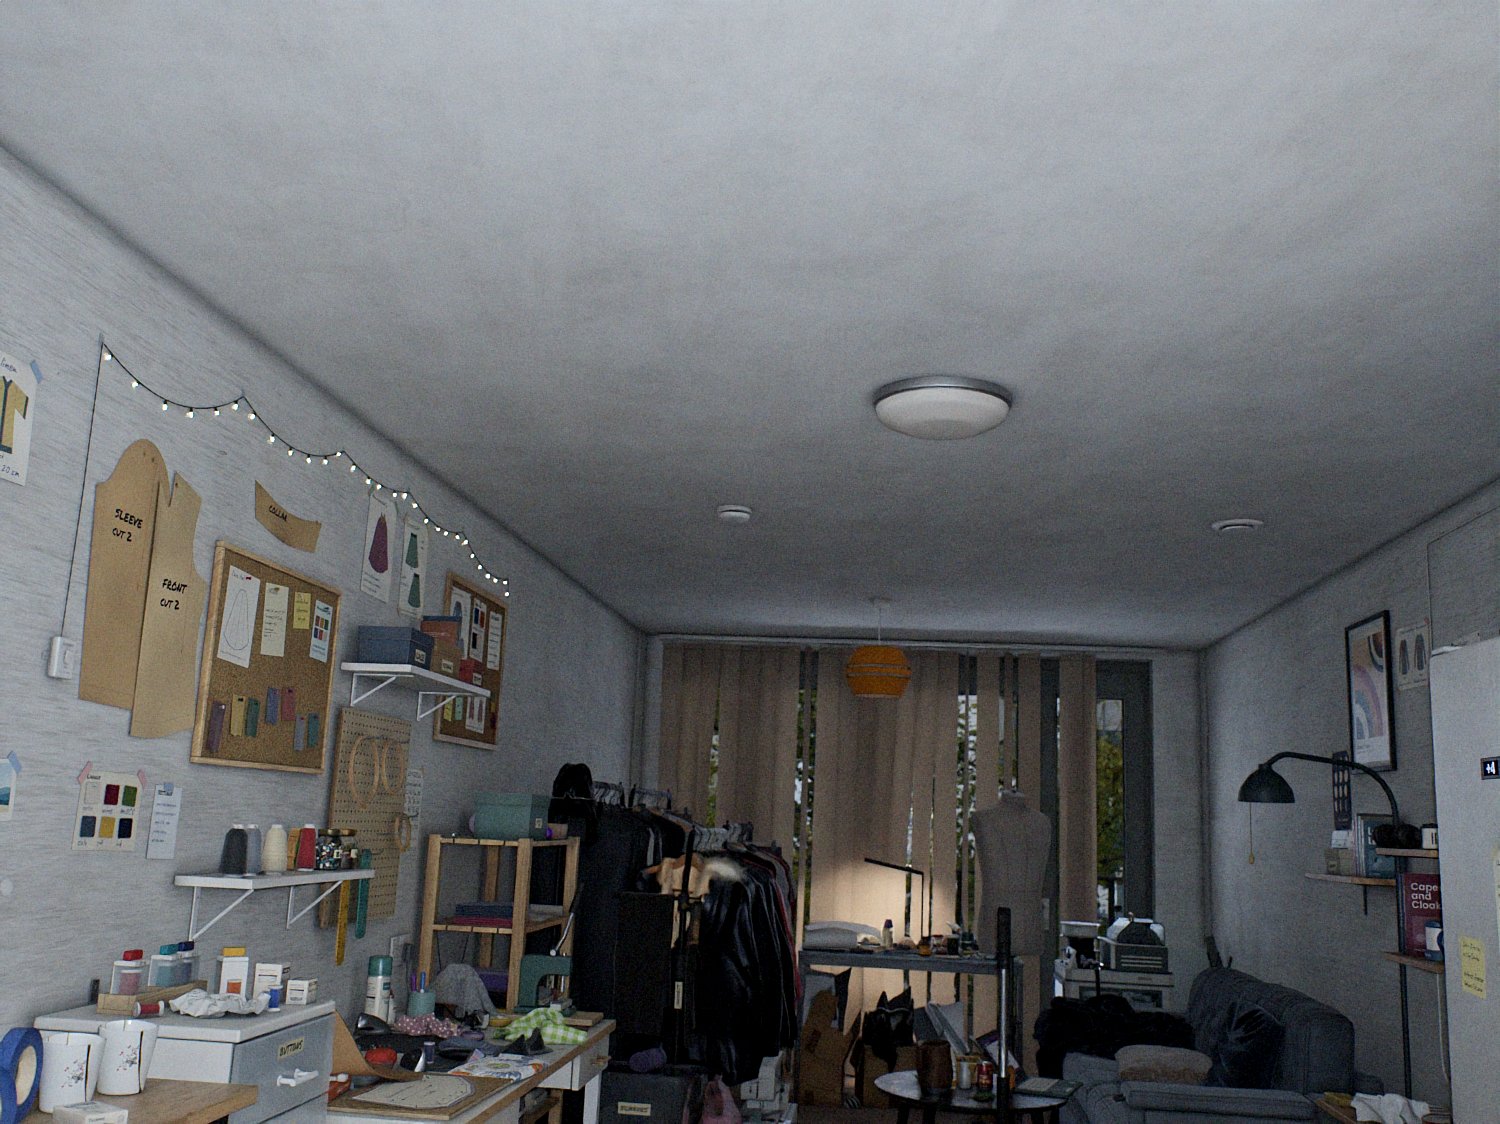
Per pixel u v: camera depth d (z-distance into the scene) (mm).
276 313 2985
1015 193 2269
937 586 5982
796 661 7790
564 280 2727
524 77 1978
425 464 4247
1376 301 2650
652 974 4840
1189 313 2752
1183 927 7384
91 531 2535
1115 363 3063
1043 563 5367
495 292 2807
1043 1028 6134
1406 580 4560
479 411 3654
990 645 7668
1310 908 5537
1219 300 2679
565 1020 3976
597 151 2190
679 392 3413
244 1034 2336
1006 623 6954
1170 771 7550
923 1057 5055
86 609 2520
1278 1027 4505
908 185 2258
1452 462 3722
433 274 2726
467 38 1885
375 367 3324
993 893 6360
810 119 2060
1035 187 2245
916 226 2410
